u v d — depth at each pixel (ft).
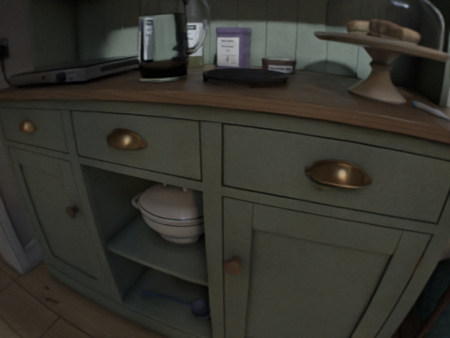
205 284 2.419
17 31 2.905
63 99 2.002
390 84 1.582
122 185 2.932
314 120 1.438
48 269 3.809
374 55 1.543
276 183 1.673
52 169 2.454
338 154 1.470
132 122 1.849
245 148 1.646
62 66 2.315
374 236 1.591
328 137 1.473
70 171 2.341
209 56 2.952
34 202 2.979
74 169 2.299
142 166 1.981
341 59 2.507
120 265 3.052
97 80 2.191
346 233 1.651
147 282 3.424
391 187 1.432
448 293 1.664
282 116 1.489
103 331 2.995
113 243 2.790
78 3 3.162
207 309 3.057
